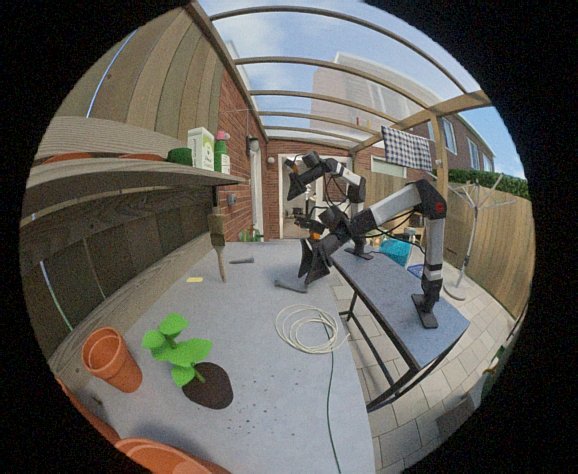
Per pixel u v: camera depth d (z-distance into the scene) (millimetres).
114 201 234
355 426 100
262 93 1313
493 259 799
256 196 2792
